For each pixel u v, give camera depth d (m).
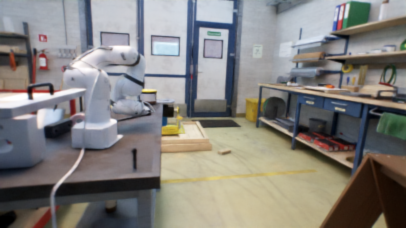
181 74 4.237
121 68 3.977
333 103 2.106
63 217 1.383
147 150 0.685
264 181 1.942
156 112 1.294
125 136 0.816
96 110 0.698
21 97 1.210
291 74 3.467
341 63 2.753
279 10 4.328
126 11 3.809
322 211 1.546
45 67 3.616
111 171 0.536
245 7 4.241
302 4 3.607
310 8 3.409
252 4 4.259
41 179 0.488
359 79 2.466
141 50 3.985
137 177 0.513
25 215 1.141
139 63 0.906
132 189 0.516
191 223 1.369
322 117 3.138
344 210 1.297
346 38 2.697
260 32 4.407
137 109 0.909
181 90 4.299
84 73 0.685
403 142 2.093
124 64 0.892
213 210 1.507
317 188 1.856
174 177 1.951
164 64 4.130
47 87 3.772
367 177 1.244
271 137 3.296
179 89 4.286
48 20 3.583
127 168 0.556
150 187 0.524
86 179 0.493
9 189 0.457
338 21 2.483
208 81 4.381
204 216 1.440
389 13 2.231
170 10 3.962
